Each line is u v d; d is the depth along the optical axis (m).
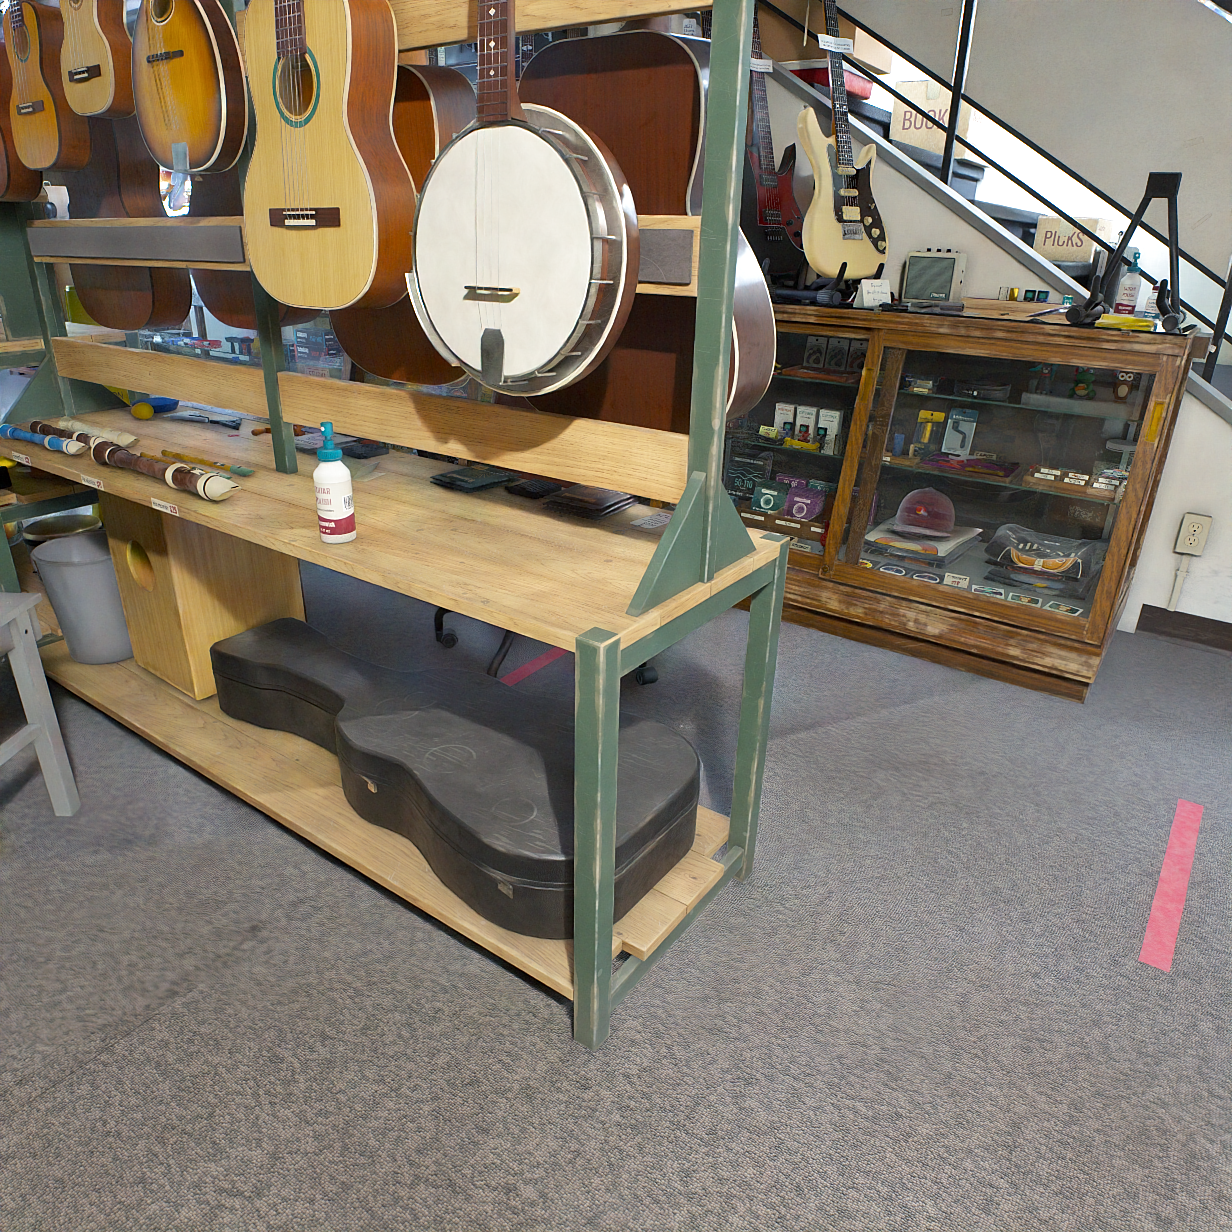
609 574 1.191
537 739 1.544
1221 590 2.499
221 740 1.821
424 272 1.110
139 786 1.831
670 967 1.412
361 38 1.101
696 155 1.060
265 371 1.577
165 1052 1.235
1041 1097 1.198
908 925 1.508
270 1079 1.202
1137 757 2.020
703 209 0.995
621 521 1.412
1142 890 1.596
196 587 1.870
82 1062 1.213
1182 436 2.434
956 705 2.235
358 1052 1.248
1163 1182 1.083
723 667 2.406
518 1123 1.152
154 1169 1.075
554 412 1.362
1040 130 2.539
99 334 2.200
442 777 1.430
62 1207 1.025
